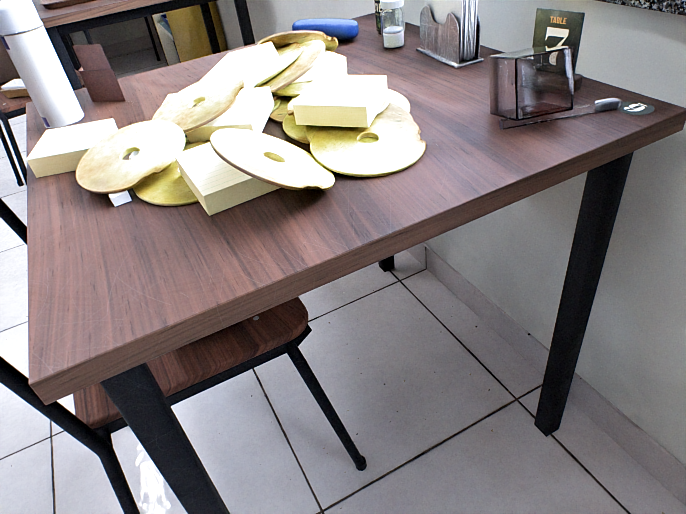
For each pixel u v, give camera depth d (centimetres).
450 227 54.9
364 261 51.4
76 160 70.8
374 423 119.3
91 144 71.0
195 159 61.1
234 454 117.2
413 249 163.7
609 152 61.4
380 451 113.5
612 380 103.6
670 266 81.4
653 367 92.5
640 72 73.8
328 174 60.4
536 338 122.1
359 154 62.5
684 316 82.5
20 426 130.6
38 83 80.7
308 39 87.5
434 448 112.6
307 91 68.5
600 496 100.5
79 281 50.9
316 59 77.0
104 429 75.0
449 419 117.8
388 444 114.7
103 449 71.6
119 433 125.4
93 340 43.9
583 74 82.6
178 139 66.4
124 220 59.2
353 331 143.1
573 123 65.2
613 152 61.7
